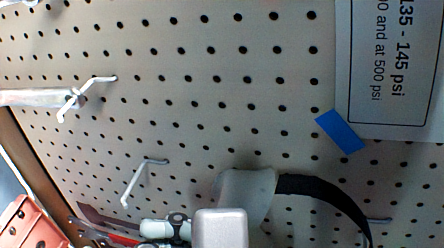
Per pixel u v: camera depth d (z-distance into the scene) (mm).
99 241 564
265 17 223
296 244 366
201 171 342
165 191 387
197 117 299
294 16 215
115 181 414
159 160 351
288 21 219
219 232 105
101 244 570
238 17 258
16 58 341
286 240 367
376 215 297
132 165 378
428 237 292
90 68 308
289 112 262
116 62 293
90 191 456
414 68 204
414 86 211
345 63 221
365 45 208
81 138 384
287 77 244
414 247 307
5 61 352
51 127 394
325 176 289
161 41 263
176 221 206
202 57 259
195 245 104
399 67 208
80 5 268
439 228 280
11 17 306
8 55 343
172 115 308
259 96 263
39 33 306
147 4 247
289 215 338
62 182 474
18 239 505
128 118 332
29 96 303
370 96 228
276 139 283
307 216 330
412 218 284
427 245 299
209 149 318
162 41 263
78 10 272
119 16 262
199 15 238
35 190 543
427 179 253
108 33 276
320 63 229
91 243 594
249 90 263
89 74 314
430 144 233
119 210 459
